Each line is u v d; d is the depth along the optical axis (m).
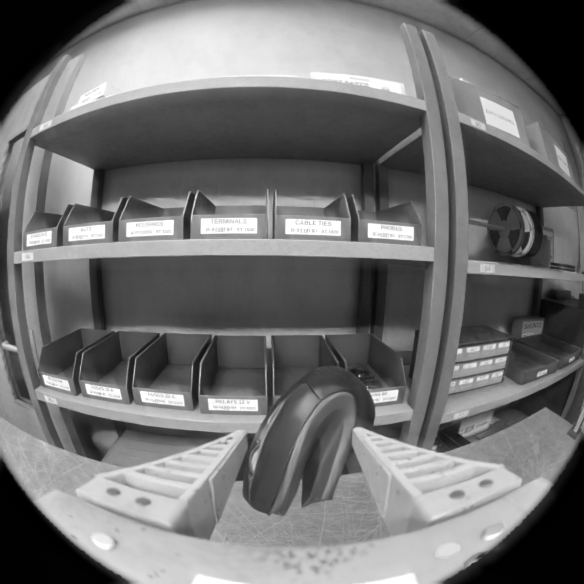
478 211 0.952
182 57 0.777
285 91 0.438
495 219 0.748
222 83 0.413
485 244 0.974
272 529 0.329
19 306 0.445
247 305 0.938
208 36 0.767
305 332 0.966
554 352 0.777
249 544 0.293
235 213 0.706
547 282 1.038
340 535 0.311
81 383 0.504
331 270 0.942
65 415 0.639
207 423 0.503
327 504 0.386
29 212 0.529
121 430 0.928
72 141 0.505
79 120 0.412
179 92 0.411
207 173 0.865
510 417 1.011
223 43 0.780
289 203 0.900
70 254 0.435
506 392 0.586
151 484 0.066
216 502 0.076
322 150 0.769
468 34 0.711
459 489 0.051
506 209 0.688
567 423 0.389
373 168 0.858
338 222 0.497
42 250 0.426
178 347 0.754
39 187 0.528
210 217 0.476
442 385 0.529
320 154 0.807
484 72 0.849
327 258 0.935
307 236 0.498
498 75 0.851
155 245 0.449
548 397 0.857
